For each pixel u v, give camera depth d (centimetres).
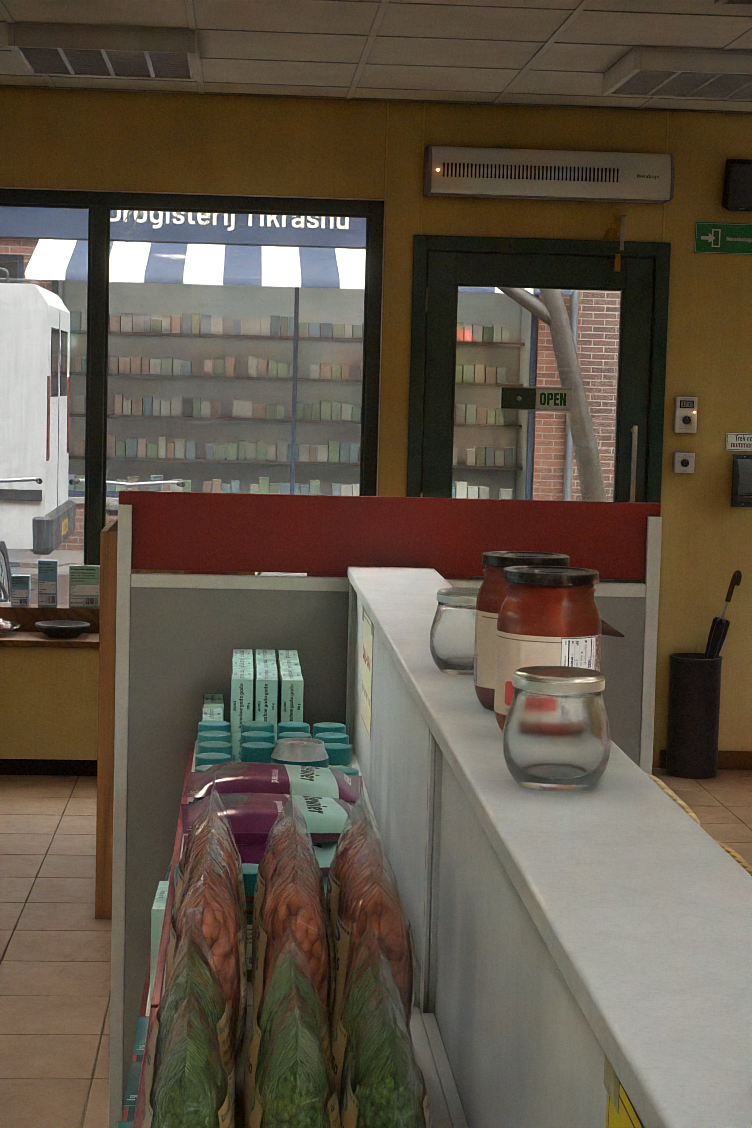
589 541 302.9
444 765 167.5
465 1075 148.0
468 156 821.7
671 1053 81.6
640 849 118.1
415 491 850.1
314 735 255.5
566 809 128.8
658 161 826.9
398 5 630.1
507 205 842.9
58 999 522.6
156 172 832.9
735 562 862.6
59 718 812.6
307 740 235.5
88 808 756.4
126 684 299.3
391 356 845.6
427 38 685.9
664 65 691.8
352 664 297.9
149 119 830.7
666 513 858.8
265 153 834.9
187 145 832.6
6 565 1106.5
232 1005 141.7
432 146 823.1
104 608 592.8
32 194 832.9
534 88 795.1
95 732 814.0
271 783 203.6
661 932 100.0
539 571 153.0
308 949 142.0
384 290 842.9
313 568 300.7
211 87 815.7
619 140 843.4
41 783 800.8
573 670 137.6
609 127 842.6
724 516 860.5
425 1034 165.3
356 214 843.2
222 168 834.4
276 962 142.3
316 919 142.9
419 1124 112.7
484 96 820.9
